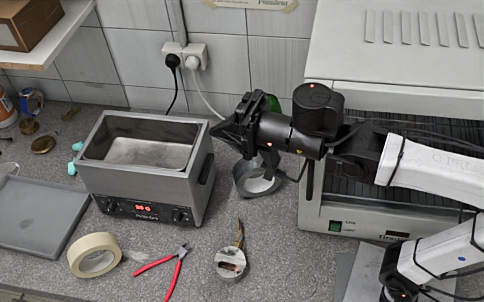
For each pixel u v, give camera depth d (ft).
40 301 4.045
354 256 3.360
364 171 2.154
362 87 2.311
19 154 4.376
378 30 2.606
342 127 2.260
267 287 3.262
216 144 4.237
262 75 3.989
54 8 3.468
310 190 2.802
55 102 4.849
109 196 3.542
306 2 3.374
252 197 3.784
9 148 4.443
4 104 4.512
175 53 3.853
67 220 3.792
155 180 3.233
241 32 3.700
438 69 2.338
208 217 3.705
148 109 4.645
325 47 2.543
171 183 3.217
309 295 3.196
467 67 2.328
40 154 4.351
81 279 3.433
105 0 3.757
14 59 3.254
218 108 4.420
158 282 3.362
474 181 1.965
